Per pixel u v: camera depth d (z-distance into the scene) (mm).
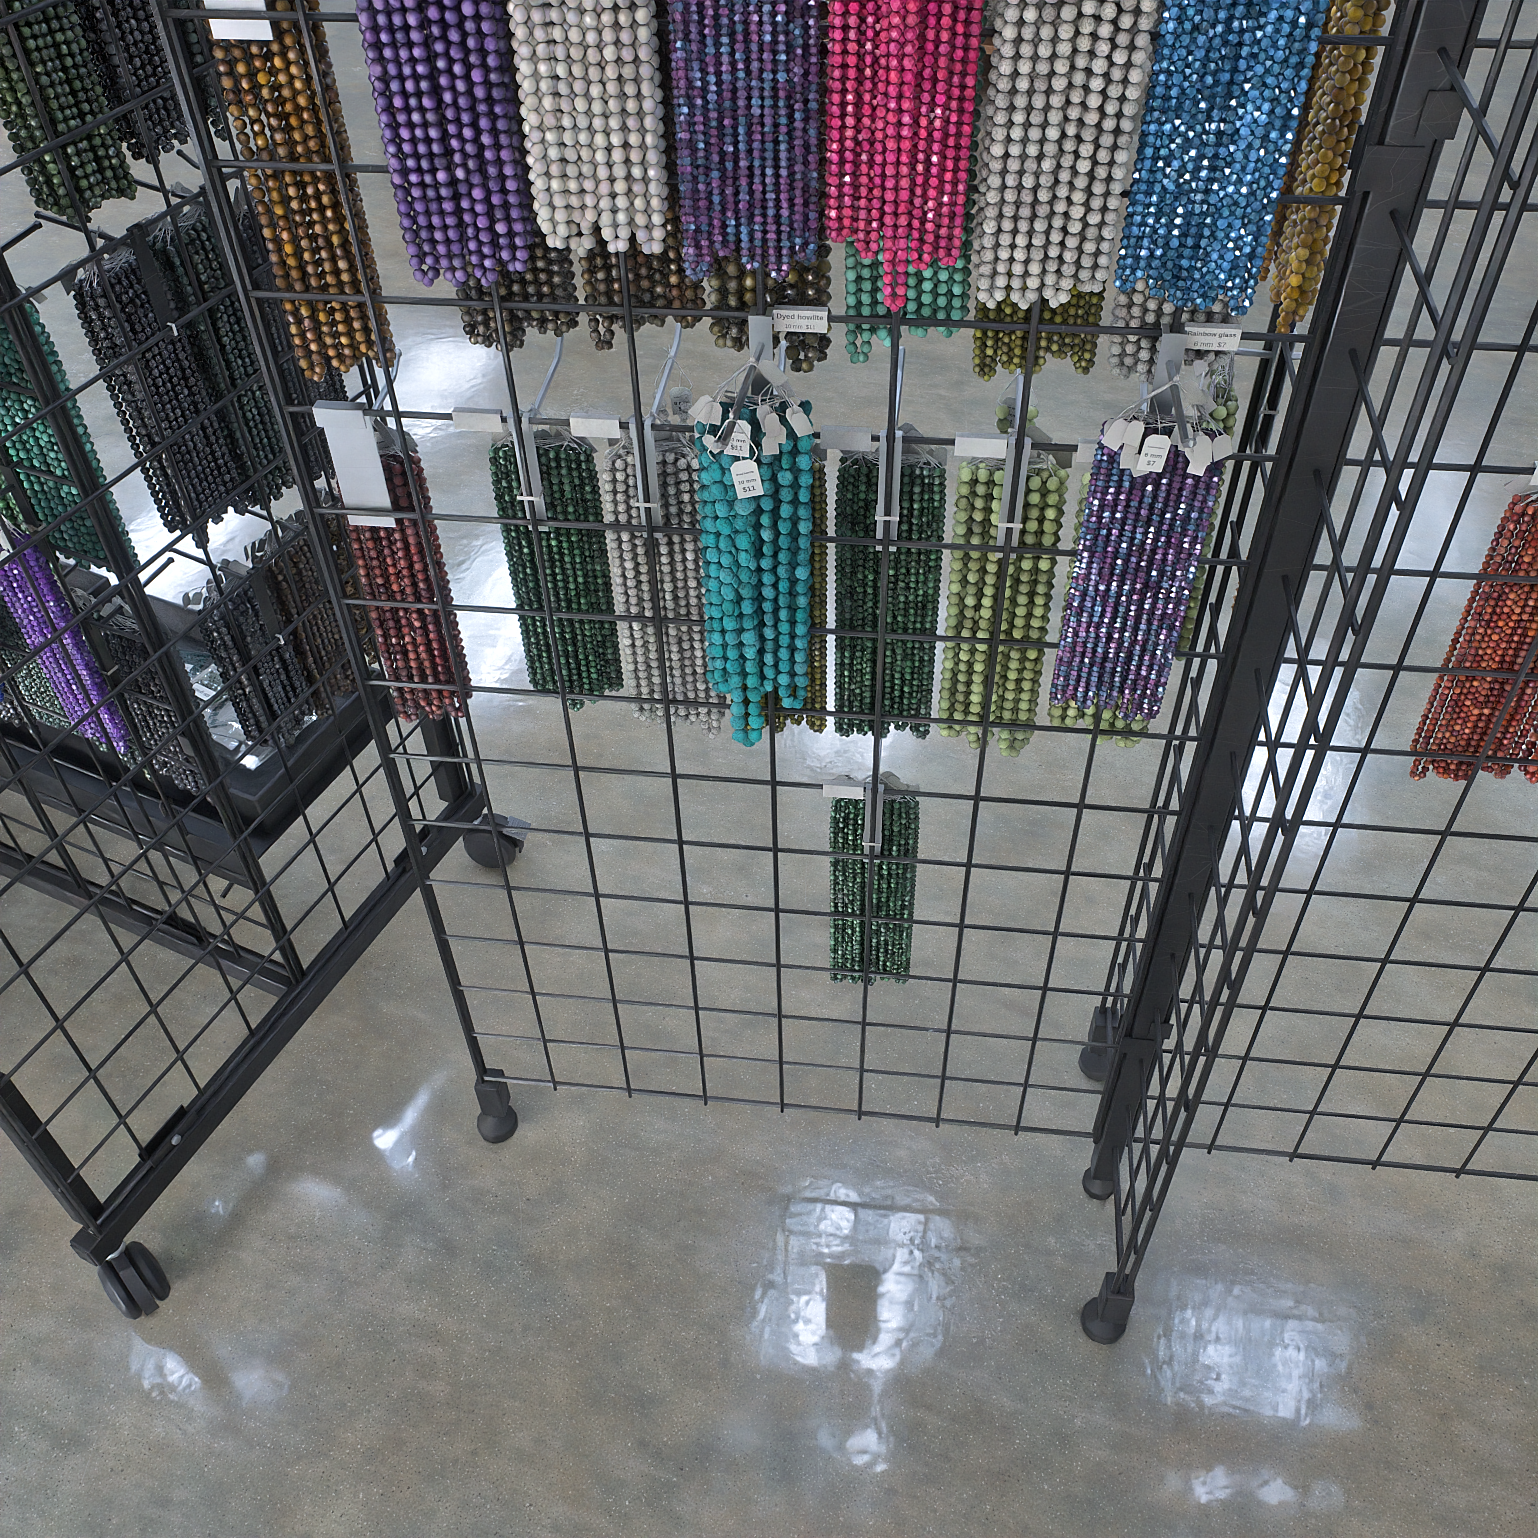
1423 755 980
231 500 1219
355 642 1033
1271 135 671
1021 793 1819
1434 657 1983
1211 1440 1270
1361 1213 1416
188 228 1102
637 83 688
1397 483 662
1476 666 946
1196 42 648
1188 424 773
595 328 841
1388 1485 1241
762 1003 1603
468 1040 1377
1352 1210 1418
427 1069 1552
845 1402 1299
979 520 914
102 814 1465
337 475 929
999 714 1034
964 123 684
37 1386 1323
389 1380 1320
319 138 796
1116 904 1691
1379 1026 1567
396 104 706
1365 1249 1390
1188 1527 1221
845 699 1035
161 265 1105
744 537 798
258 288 1182
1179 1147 1087
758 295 793
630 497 934
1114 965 1419
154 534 2239
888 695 1021
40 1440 1289
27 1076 1555
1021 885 1714
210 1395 1314
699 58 674
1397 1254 1386
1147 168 692
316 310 874
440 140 717
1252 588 892
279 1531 1232
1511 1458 1254
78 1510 1247
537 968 1643
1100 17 652
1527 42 662
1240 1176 1446
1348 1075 1525
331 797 1837
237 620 1276
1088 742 1880
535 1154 1478
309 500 935
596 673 1041
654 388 2510
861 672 1013
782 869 1739
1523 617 911
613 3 661
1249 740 976
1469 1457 1256
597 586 992
